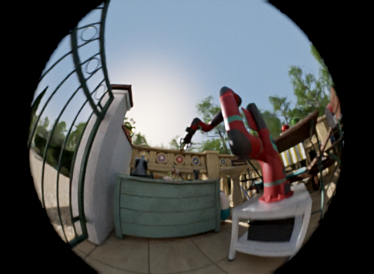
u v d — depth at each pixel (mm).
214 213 626
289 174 789
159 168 1135
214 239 435
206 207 636
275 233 122
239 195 945
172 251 310
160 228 463
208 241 420
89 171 329
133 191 531
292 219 104
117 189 488
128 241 311
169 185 638
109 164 533
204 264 180
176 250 324
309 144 645
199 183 716
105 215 346
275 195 248
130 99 761
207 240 436
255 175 1689
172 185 645
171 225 501
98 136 432
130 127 1123
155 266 148
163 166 1185
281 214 135
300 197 117
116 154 683
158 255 250
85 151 310
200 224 553
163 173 1161
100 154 412
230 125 431
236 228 267
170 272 119
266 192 306
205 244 385
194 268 154
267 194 293
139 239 382
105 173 465
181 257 253
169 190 621
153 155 1216
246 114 471
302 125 284
